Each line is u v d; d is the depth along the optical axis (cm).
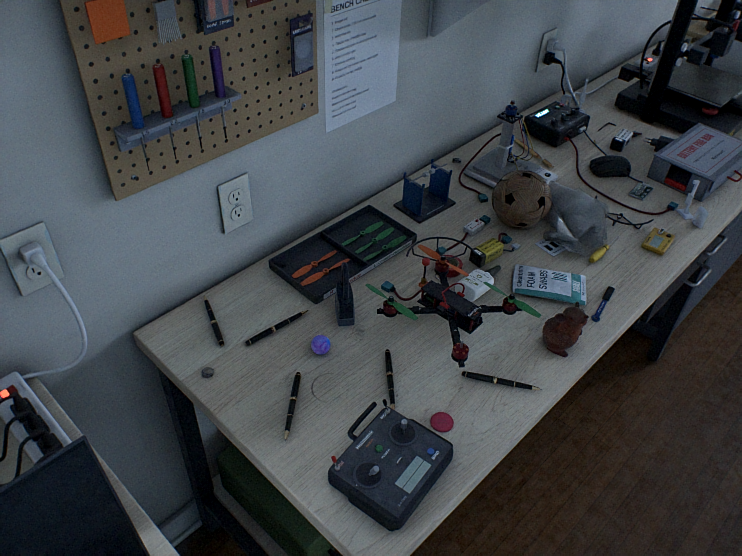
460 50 157.9
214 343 122.2
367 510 95.8
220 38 104.7
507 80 181.1
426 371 118.7
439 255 129.8
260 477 151.1
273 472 102.6
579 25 195.8
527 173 145.5
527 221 145.1
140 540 85.4
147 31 95.1
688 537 176.4
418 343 123.7
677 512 181.7
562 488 186.1
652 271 141.4
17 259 99.9
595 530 177.0
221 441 166.5
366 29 130.9
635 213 157.1
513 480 187.5
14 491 72.3
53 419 100.6
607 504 182.9
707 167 161.0
